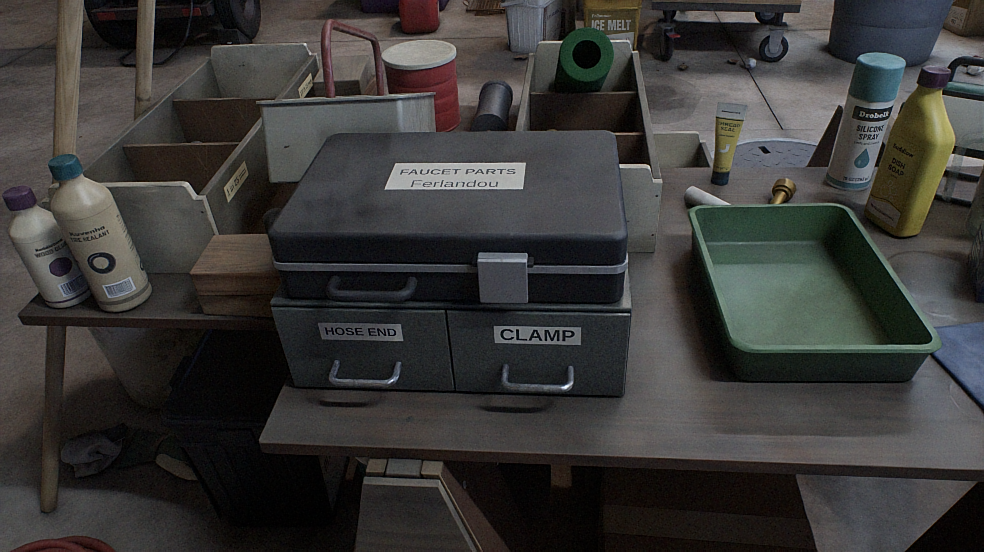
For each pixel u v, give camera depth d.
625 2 3.133
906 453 0.686
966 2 3.219
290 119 0.911
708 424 0.728
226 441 1.155
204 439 1.163
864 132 1.032
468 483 0.797
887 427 0.713
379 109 0.903
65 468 1.475
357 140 0.851
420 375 0.770
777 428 0.719
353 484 1.041
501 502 0.902
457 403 0.771
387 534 0.769
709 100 2.845
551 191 0.725
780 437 0.710
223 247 0.915
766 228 0.972
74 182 0.843
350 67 1.338
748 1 2.976
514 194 0.724
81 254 0.877
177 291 0.970
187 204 0.933
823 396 0.751
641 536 1.012
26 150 2.805
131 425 1.565
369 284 0.711
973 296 0.871
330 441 0.737
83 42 3.968
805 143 2.497
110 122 2.994
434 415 0.759
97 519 1.368
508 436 0.730
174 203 0.933
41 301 0.968
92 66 3.615
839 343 0.811
